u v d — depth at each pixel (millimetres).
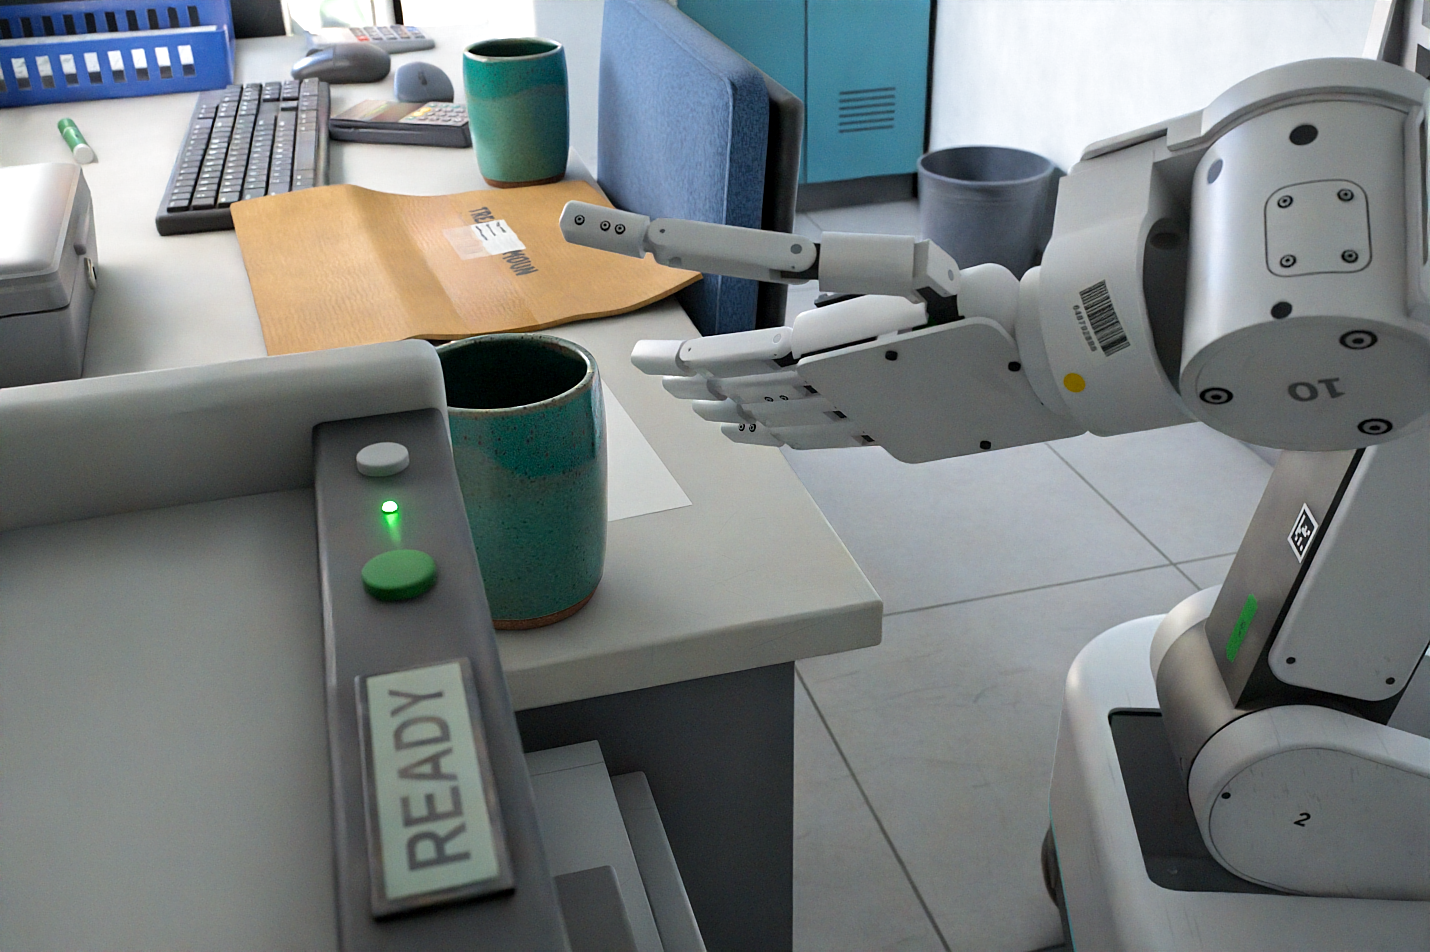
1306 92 420
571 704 646
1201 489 2231
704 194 965
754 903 737
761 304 1003
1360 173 404
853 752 1692
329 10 2847
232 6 1811
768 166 966
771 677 670
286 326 950
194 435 463
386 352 480
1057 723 1732
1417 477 863
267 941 304
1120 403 449
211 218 1133
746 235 464
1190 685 1018
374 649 358
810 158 3376
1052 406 477
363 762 316
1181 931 946
